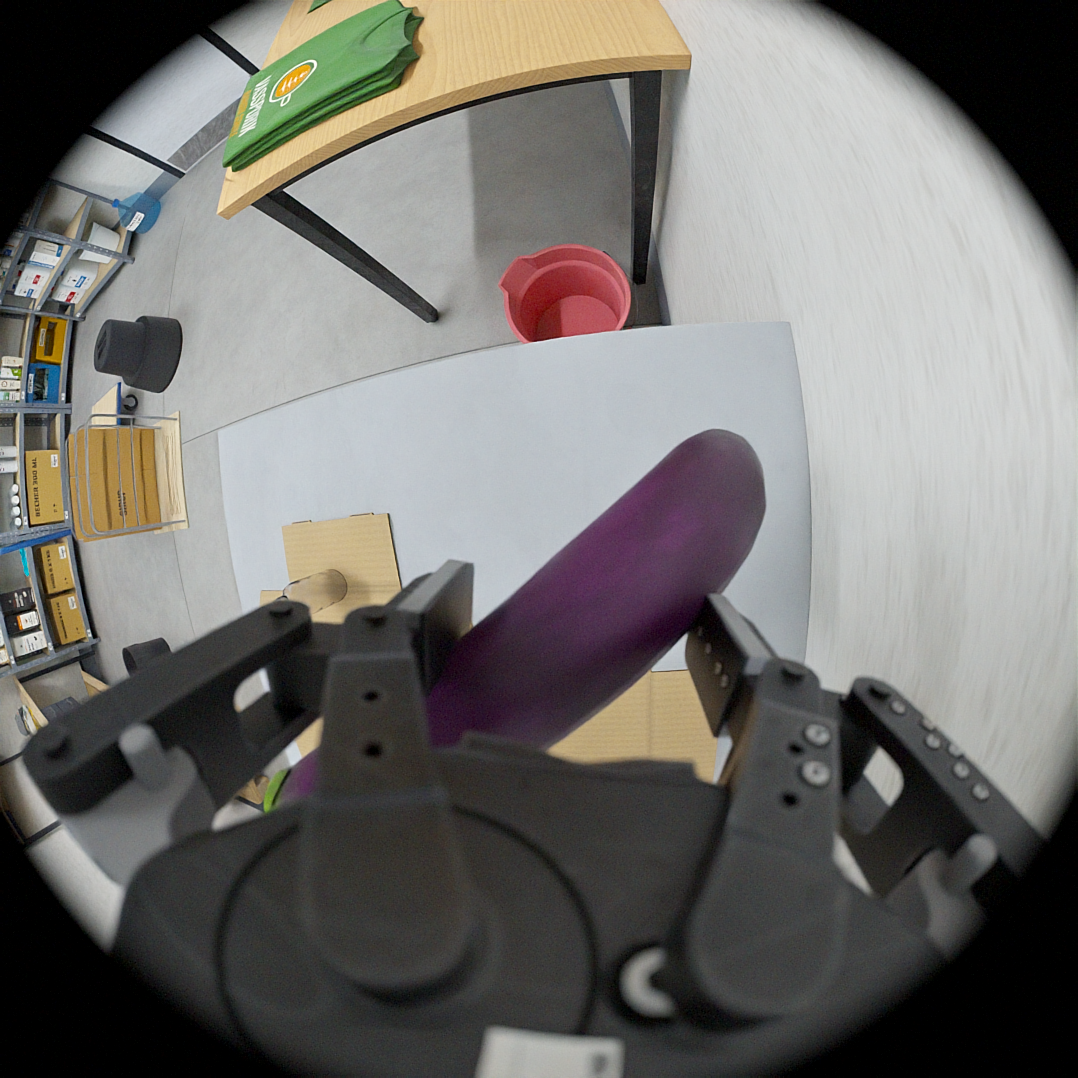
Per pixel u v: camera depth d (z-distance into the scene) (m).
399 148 1.097
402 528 0.401
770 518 0.325
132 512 1.448
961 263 0.091
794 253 0.249
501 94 0.355
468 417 0.370
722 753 0.362
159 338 1.314
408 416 0.383
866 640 0.225
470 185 1.075
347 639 0.063
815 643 0.312
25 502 1.517
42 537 1.023
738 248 0.366
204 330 1.403
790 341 0.297
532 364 0.351
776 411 0.310
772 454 0.317
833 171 0.154
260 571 0.457
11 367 1.275
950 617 0.138
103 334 1.101
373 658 0.051
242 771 0.050
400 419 0.385
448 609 0.094
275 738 0.059
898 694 0.054
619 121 0.859
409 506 0.395
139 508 1.487
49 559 1.763
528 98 0.971
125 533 1.406
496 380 0.360
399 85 0.324
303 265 1.245
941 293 0.112
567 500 0.362
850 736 0.054
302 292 1.260
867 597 0.226
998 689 0.097
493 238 1.092
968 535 0.126
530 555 0.376
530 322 1.032
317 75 0.305
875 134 0.101
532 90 0.352
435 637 0.086
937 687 0.143
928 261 0.112
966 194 0.069
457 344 1.166
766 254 0.301
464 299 1.141
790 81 0.139
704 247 0.489
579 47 0.273
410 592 0.097
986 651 0.109
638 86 0.334
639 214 0.673
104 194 1.082
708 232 0.451
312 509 0.423
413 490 0.392
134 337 1.204
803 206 0.208
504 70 0.298
